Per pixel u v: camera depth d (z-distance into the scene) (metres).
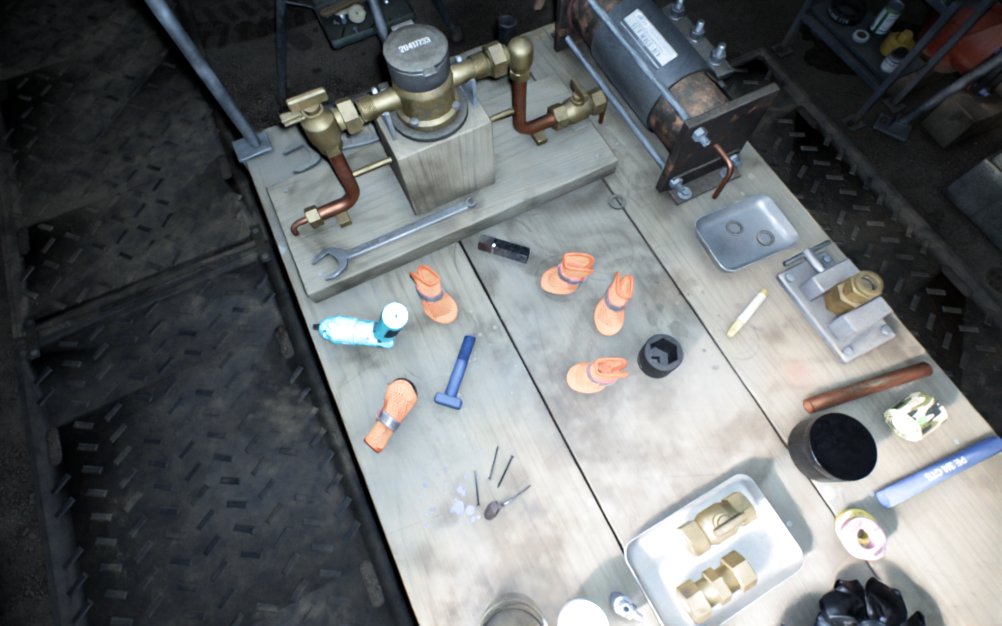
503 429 0.747
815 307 0.798
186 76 2.156
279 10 1.688
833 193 1.900
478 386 0.772
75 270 1.816
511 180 0.866
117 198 1.926
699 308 0.815
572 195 0.898
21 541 1.490
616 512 0.703
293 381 1.655
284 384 1.652
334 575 1.441
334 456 1.565
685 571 0.671
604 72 0.941
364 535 1.481
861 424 0.686
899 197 1.887
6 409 1.636
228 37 2.247
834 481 0.684
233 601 1.421
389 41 0.634
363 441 0.743
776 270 0.839
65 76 2.164
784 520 0.697
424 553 0.687
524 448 0.737
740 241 0.855
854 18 1.919
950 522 0.694
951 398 0.757
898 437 0.736
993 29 1.765
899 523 0.694
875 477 0.716
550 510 0.705
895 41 1.851
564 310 0.816
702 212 0.882
